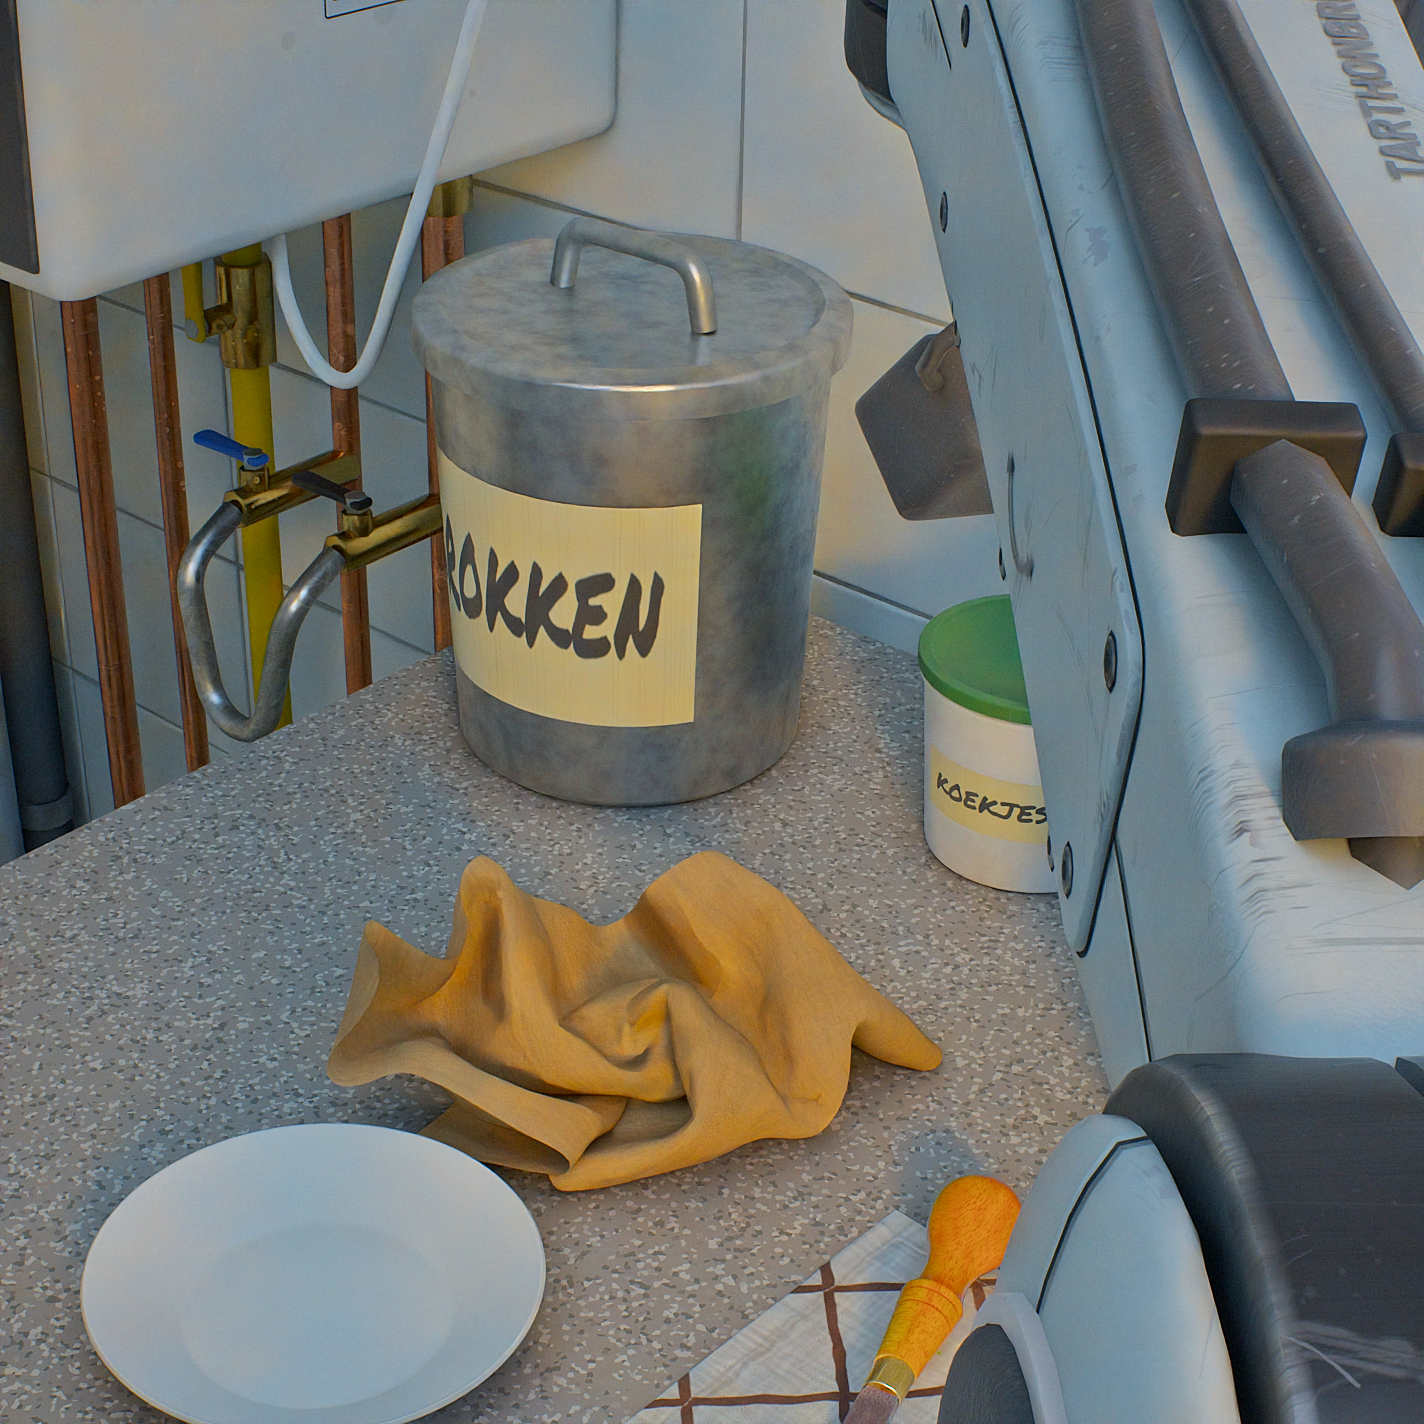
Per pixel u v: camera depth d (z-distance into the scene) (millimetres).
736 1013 937
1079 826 185
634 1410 775
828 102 1139
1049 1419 120
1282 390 167
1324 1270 112
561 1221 851
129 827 1058
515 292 1053
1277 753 151
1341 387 179
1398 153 203
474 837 1059
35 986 958
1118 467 177
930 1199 866
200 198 1035
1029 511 208
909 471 404
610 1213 856
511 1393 780
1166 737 160
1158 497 170
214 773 1098
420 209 1018
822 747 1130
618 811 1080
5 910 1002
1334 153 203
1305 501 156
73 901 1009
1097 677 179
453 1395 742
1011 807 1008
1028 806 1006
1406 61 215
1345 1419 106
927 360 388
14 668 1734
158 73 994
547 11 1154
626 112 1224
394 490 1456
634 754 1064
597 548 1009
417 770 1105
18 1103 896
